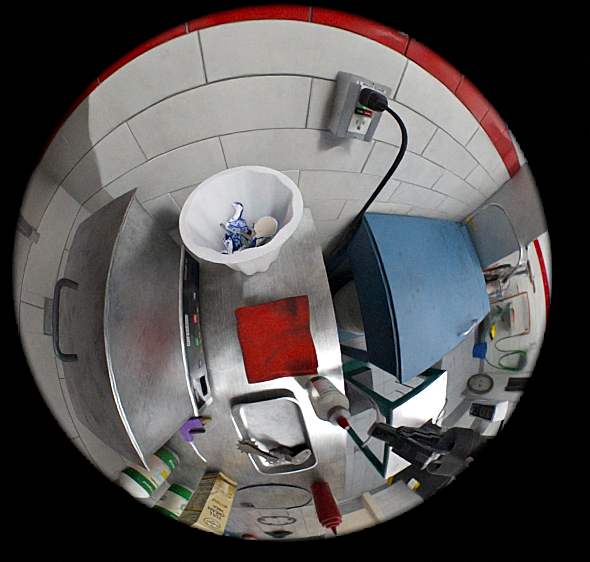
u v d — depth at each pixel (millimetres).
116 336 94
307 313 330
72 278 90
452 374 965
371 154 256
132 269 135
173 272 234
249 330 302
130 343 111
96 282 92
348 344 1149
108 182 175
